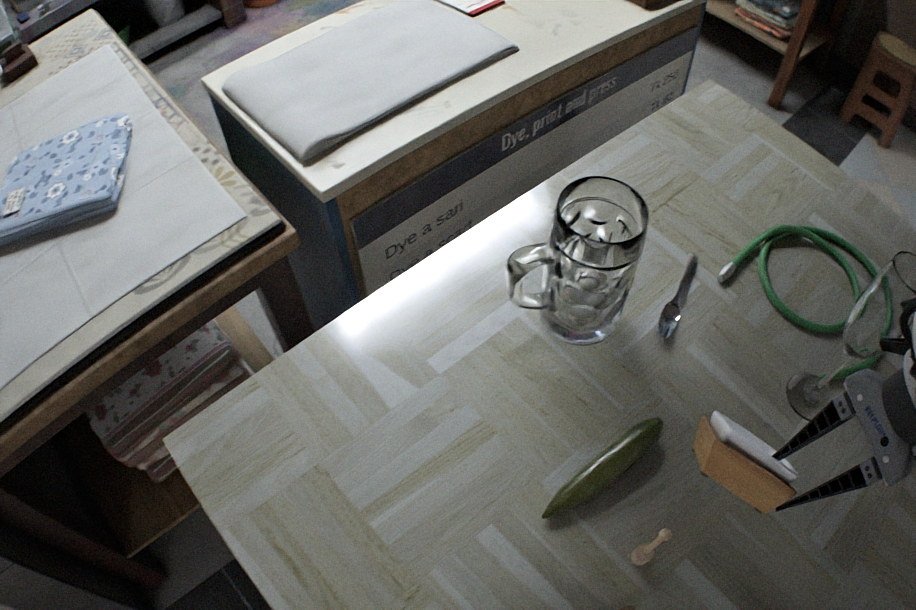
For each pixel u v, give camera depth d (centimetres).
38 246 88.8
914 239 89.7
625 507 67.8
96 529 111.5
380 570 64.4
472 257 87.7
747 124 104.6
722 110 106.6
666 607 61.0
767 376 76.3
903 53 195.2
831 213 92.5
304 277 129.1
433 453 72.0
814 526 64.7
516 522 67.3
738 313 81.9
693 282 84.9
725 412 73.8
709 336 80.0
